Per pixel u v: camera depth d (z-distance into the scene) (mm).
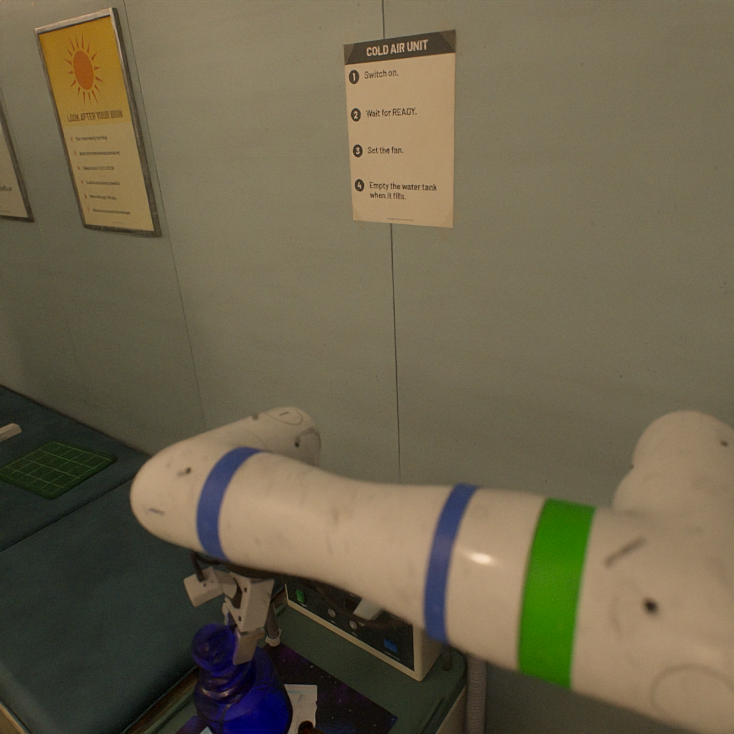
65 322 1748
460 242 864
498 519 394
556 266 791
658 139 666
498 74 746
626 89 667
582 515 387
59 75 1301
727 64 605
